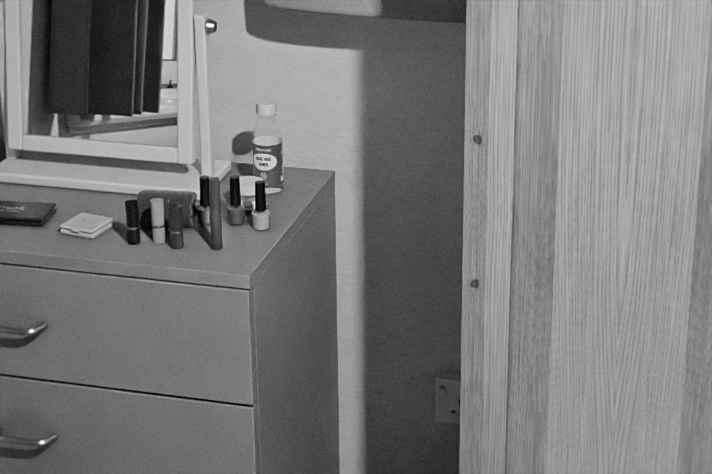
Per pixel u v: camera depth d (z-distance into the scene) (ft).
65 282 8.133
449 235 9.223
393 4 8.345
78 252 8.129
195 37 8.627
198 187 8.775
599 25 6.645
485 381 7.364
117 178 8.912
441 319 9.433
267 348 8.237
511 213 7.029
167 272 7.962
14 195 8.857
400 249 9.335
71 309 8.183
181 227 8.124
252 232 8.346
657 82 6.670
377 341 9.597
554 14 6.677
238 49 9.136
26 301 8.237
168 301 8.017
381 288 9.460
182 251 8.129
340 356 9.700
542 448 7.442
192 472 8.361
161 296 8.017
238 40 9.116
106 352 8.225
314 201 8.814
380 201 9.256
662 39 6.599
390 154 9.133
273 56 9.097
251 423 8.156
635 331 7.107
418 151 9.082
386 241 9.340
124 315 8.114
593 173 6.888
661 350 7.108
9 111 9.006
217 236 8.109
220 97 9.275
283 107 9.196
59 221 8.507
